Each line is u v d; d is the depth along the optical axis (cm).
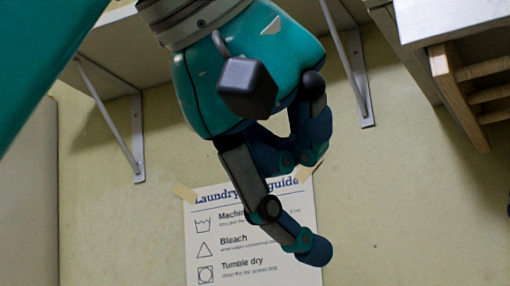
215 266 107.2
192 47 37.6
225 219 108.6
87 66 110.9
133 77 116.8
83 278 116.7
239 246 106.5
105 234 117.2
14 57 27.5
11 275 108.6
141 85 119.8
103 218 118.2
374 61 105.6
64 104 128.0
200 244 109.2
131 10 99.4
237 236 107.0
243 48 36.7
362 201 100.9
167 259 111.3
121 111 122.4
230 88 30.8
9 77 27.2
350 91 106.0
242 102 31.2
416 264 95.6
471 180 95.4
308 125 39.1
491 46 84.2
